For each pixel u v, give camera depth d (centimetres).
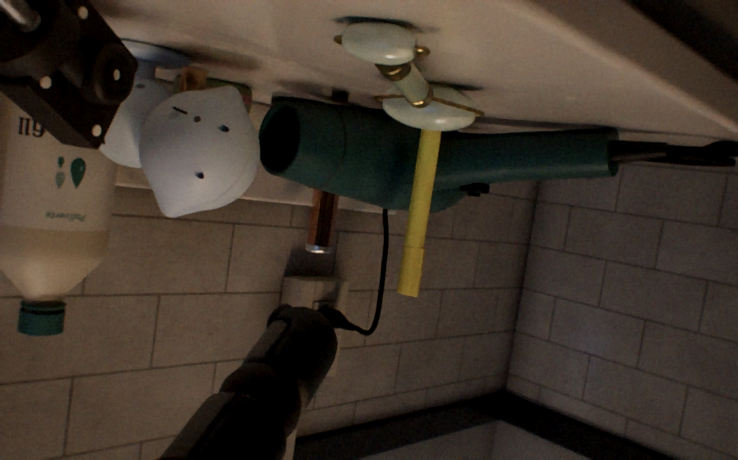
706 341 91.3
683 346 93.4
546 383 108.4
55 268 46.9
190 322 67.6
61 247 46.6
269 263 73.6
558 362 107.1
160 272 64.3
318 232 63.6
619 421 99.4
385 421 91.6
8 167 44.7
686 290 93.5
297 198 71.8
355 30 25.5
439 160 51.7
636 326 98.3
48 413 58.7
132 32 36.9
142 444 65.9
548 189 110.0
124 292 62.0
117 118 39.8
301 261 76.9
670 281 95.1
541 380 109.1
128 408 64.1
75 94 28.9
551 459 108.0
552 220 109.1
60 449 60.0
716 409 89.9
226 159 38.0
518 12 22.0
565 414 105.7
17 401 56.6
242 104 40.6
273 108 47.4
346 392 85.8
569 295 106.3
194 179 37.7
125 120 39.8
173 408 67.7
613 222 101.6
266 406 12.8
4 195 44.8
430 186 47.1
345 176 48.4
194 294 67.4
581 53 26.1
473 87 37.9
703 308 91.8
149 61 41.4
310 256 77.7
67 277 48.2
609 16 25.8
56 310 49.3
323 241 63.7
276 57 37.9
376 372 89.4
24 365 56.6
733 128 39.0
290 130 48.6
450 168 51.4
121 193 60.3
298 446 80.3
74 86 28.8
